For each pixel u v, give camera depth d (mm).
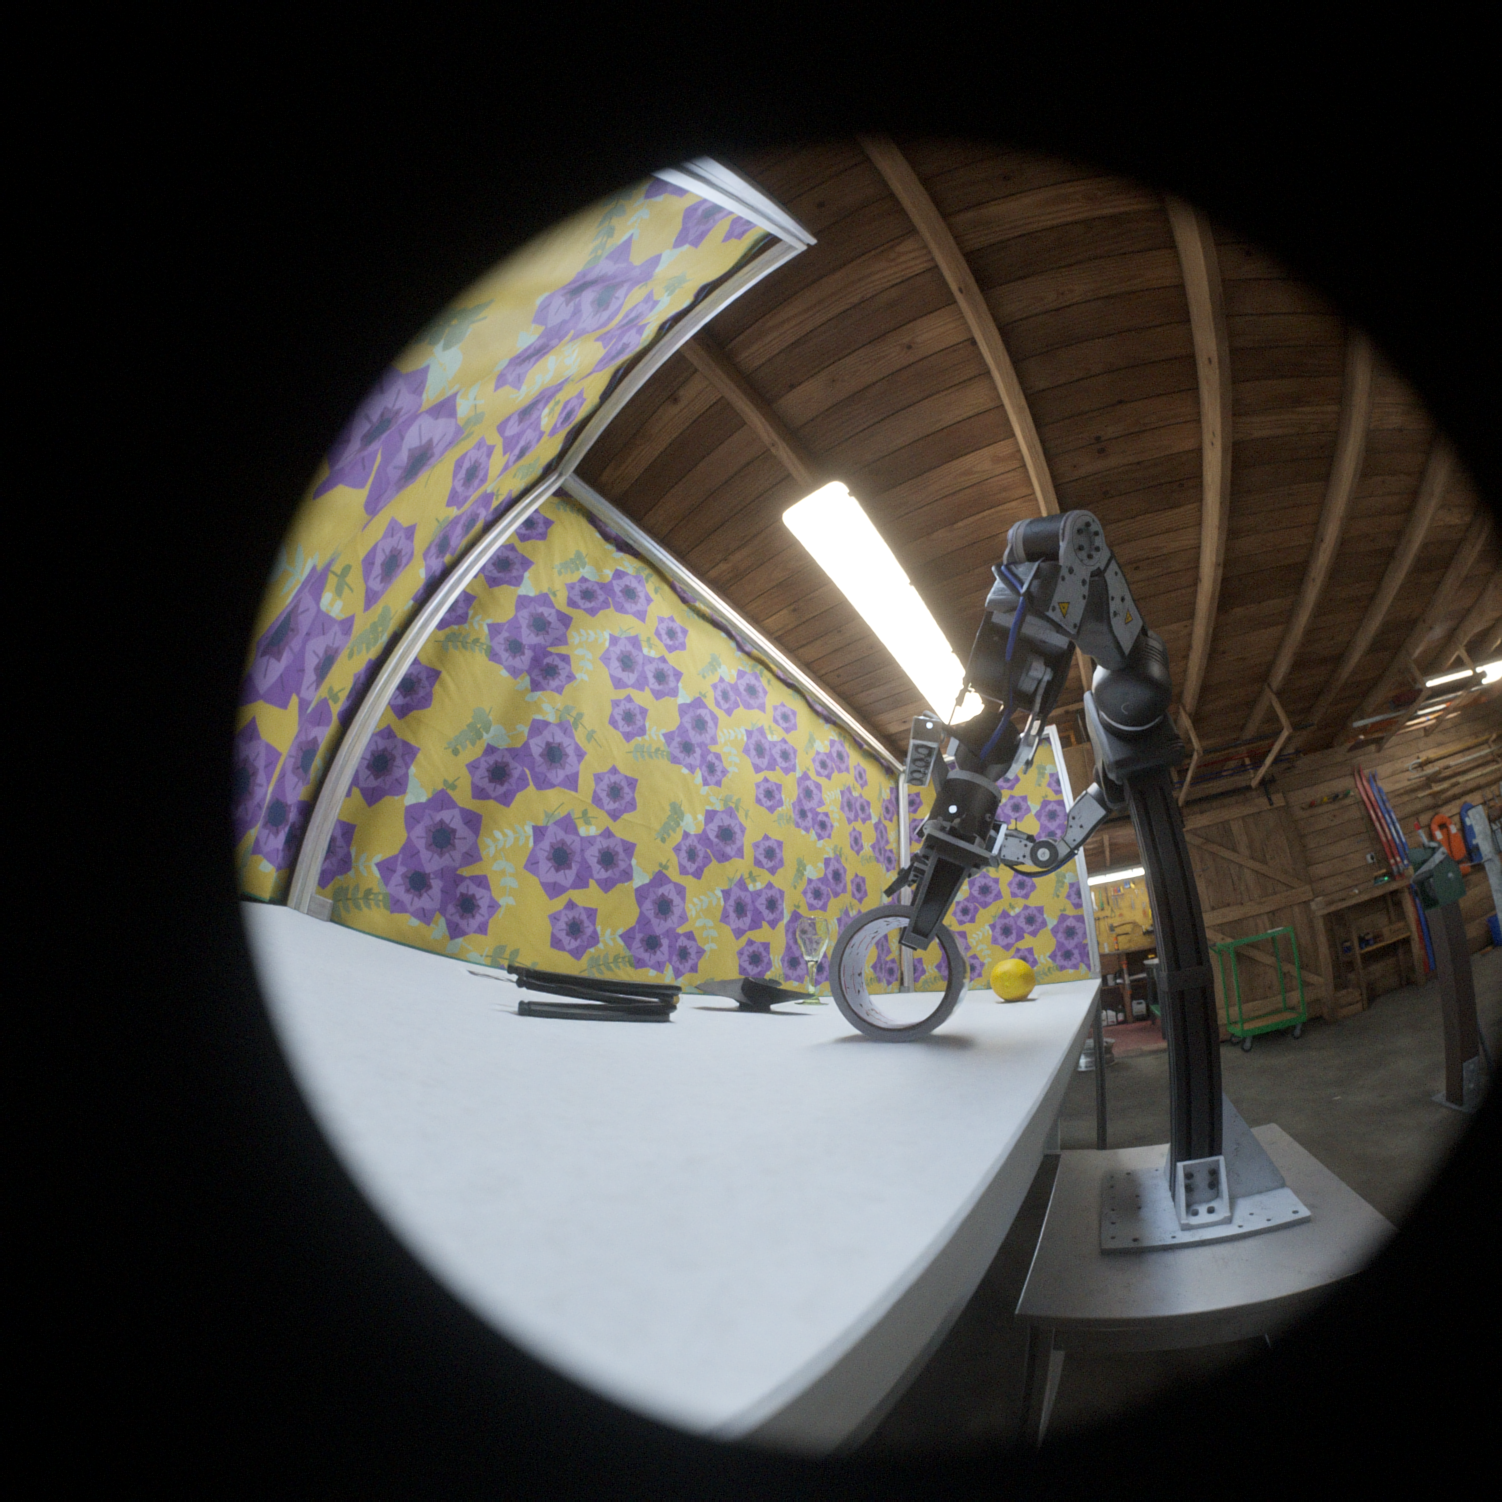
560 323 145
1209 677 2009
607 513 657
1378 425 459
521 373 173
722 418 857
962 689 359
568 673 603
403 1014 83
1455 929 511
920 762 361
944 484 1135
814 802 1263
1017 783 1571
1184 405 743
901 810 1741
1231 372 585
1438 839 1602
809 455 1013
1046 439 956
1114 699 449
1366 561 1004
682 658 888
